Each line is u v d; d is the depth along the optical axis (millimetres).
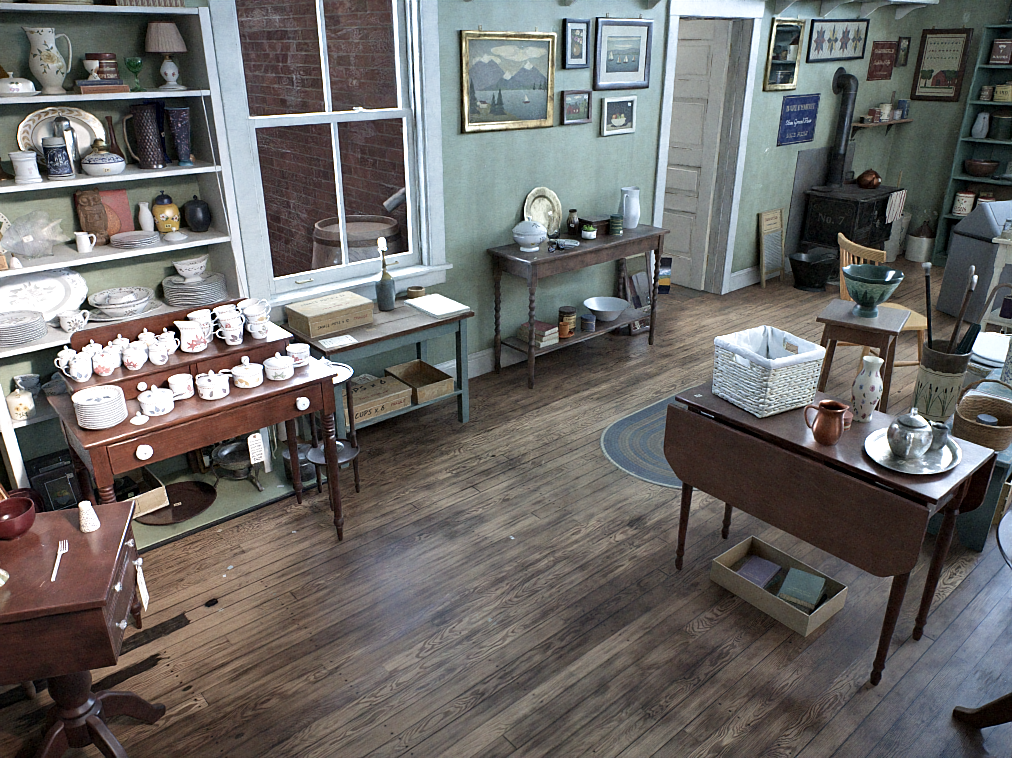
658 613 2733
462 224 4260
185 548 3082
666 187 6255
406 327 3654
